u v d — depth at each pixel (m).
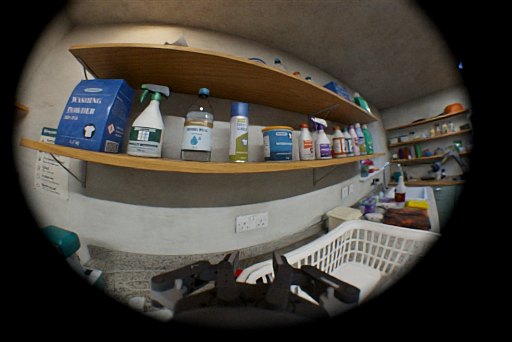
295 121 0.662
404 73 0.699
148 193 0.342
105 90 0.222
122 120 0.279
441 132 0.629
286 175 0.554
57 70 0.239
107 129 0.217
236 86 0.442
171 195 0.370
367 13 0.348
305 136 0.457
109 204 0.270
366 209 0.552
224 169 0.223
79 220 0.188
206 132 0.313
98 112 0.206
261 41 0.763
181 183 0.396
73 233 0.091
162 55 0.264
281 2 0.440
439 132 0.656
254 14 0.540
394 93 1.093
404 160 1.087
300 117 0.686
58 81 0.244
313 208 0.563
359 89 1.208
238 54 0.657
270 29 0.649
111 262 0.167
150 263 0.232
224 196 0.435
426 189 0.477
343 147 0.530
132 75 0.322
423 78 0.622
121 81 0.248
